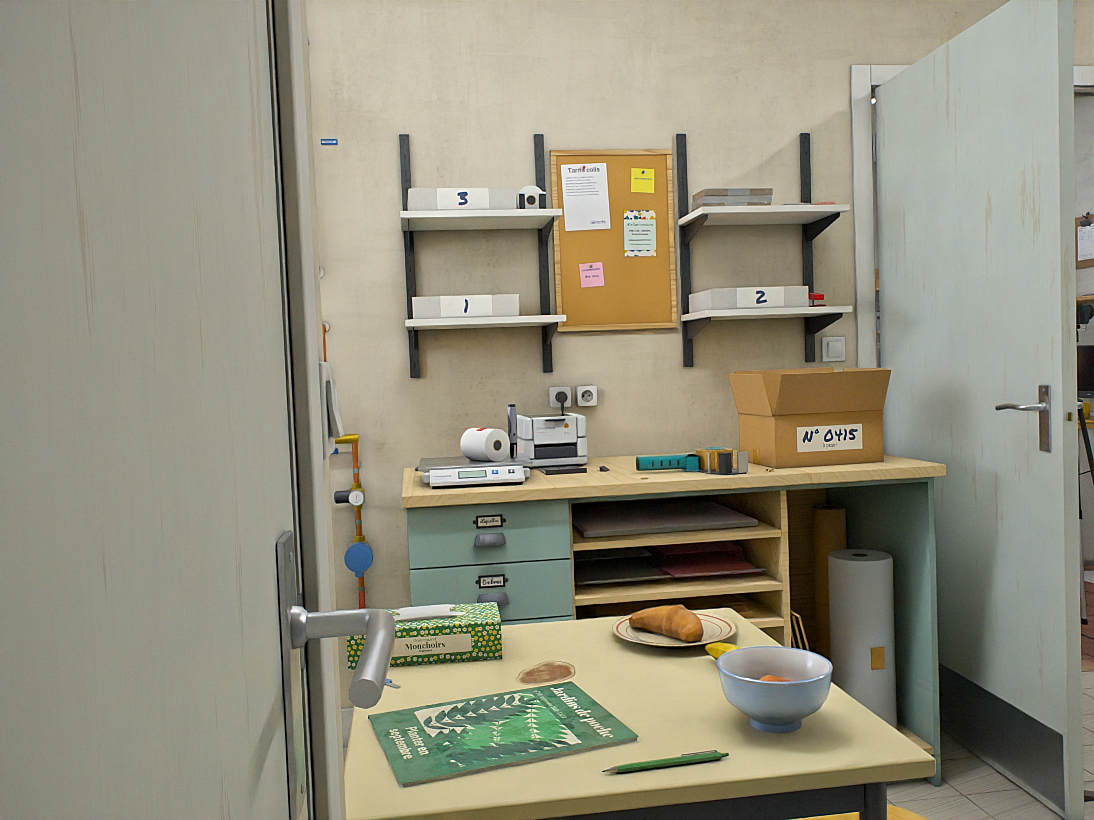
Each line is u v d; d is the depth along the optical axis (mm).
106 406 244
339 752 830
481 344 2928
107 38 260
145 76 297
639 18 2961
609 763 1009
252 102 514
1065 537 2230
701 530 2430
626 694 1216
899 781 2514
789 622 2408
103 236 248
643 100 2973
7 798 177
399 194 2873
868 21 3073
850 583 2541
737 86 3016
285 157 605
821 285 3084
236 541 411
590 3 2936
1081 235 5729
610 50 2951
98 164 247
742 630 1482
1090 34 3190
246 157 485
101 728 230
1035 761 2380
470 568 2261
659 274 2990
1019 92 2326
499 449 2451
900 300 2966
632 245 2972
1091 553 4934
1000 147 2413
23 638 187
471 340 2923
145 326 284
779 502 2399
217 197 404
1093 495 4922
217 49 420
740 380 2595
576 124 2945
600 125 2956
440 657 1375
